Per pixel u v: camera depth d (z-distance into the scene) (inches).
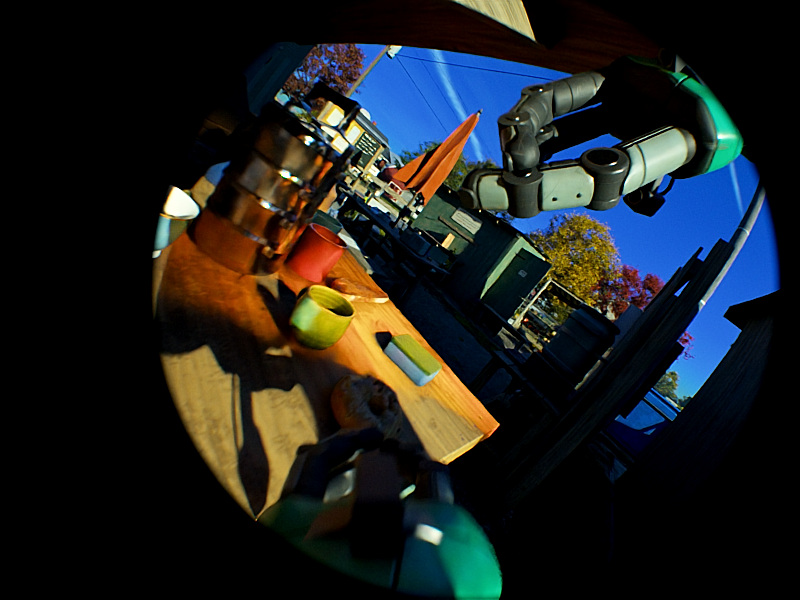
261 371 10.23
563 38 7.87
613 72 5.41
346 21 15.36
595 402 51.96
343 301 14.96
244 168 12.30
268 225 13.69
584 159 4.30
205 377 8.11
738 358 94.17
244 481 6.36
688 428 94.15
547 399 59.03
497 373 152.79
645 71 4.86
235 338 10.58
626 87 5.32
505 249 247.64
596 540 69.13
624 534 71.93
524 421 87.69
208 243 12.78
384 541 2.57
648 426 187.23
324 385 12.15
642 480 95.03
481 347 177.78
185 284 10.57
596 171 4.11
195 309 10.03
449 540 3.20
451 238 264.94
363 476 3.06
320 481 4.51
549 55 8.99
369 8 12.49
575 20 6.87
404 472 6.67
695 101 4.05
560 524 67.10
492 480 58.03
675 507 60.32
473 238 265.67
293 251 19.81
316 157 13.39
